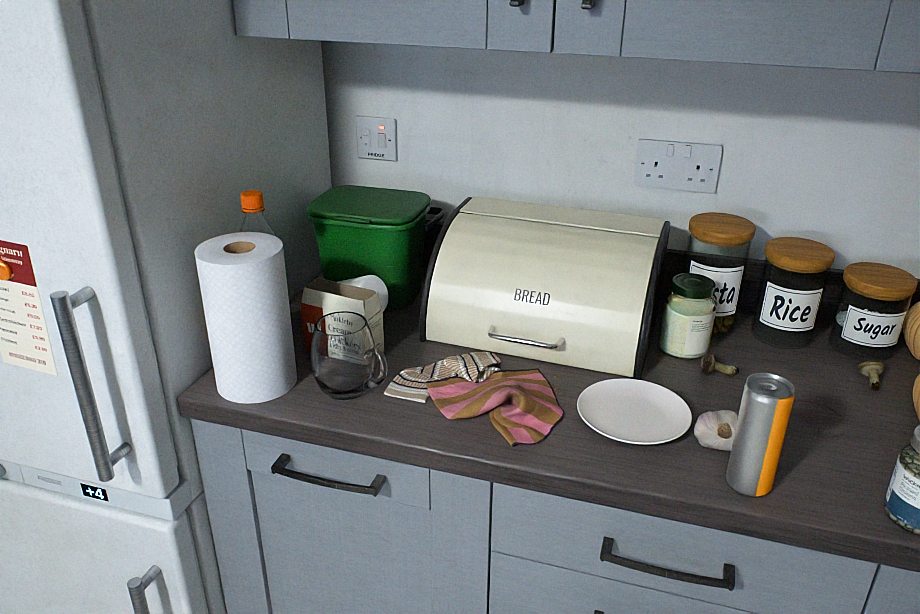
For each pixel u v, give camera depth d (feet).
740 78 4.216
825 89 4.113
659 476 3.303
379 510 3.876
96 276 3.322
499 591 3.818
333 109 5.045
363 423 3.635
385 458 3.571
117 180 3.240
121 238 3.306
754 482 3.135
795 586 3.260
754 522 3.105
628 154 4.585
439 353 4.226
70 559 4.354
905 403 3.818
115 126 3.196
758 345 4.330
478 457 3.413
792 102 4.190
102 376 3.593
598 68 4.422
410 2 3.529
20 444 4.022
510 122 4.720
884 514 3.101
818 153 4.262
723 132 4.366
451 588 3.915
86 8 2.989
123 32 3.145
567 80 4.505
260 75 4.155
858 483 3.271
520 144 4.762
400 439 3.526
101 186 3.150
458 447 3.475
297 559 4.241
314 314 4.072
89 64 2.996
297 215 4.773
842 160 4.240
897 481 3.003
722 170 4.460
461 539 3.741
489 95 4.686
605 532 3.447
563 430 3.596
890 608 3.163
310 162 4.837
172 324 3.730
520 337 4.124
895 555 2.974
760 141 4.327
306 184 4.828
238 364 3.674
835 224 4.399
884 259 4.401
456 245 4.305
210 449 4.012
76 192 3.148
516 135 4.744
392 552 3.982
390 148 5.010
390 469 3.682
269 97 4.272
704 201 4.569
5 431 4.012
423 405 3.773
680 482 3.269
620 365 3.985
